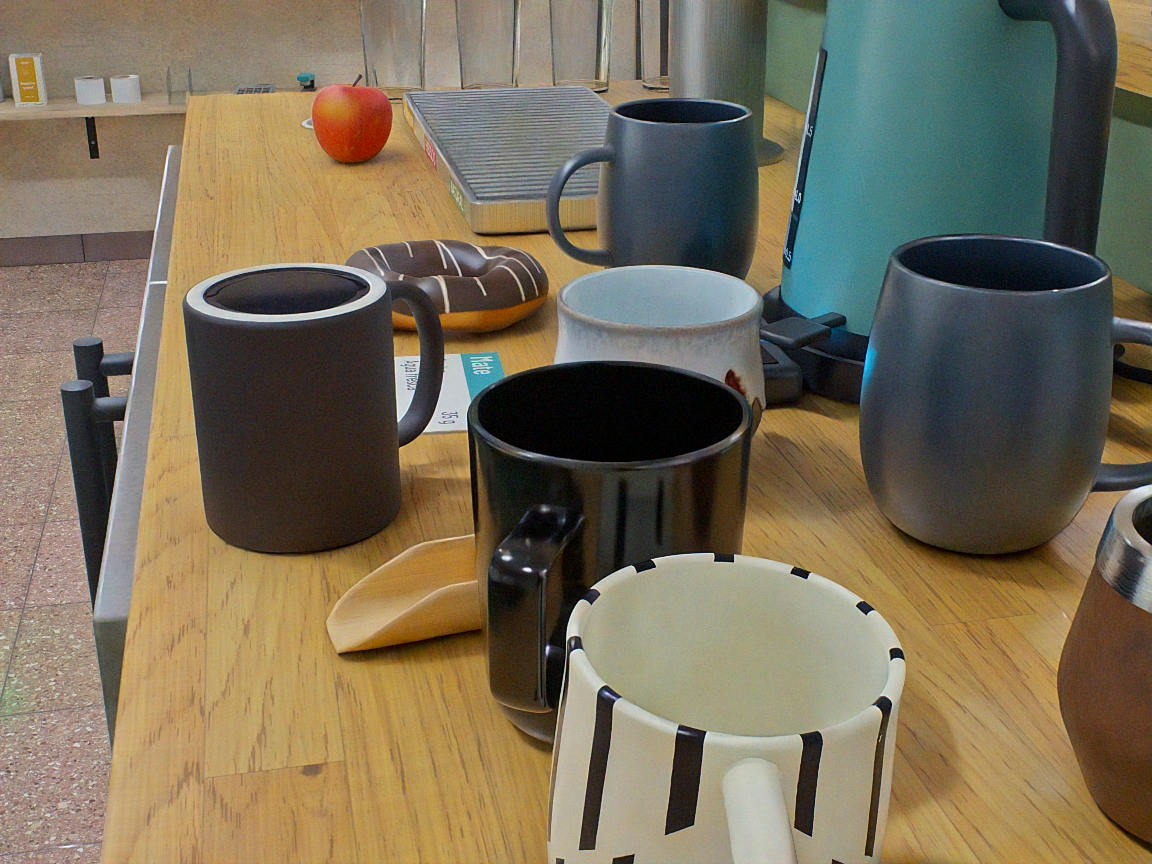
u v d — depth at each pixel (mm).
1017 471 539
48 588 2409
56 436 2993
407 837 419
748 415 439
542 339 813
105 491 1057
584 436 490
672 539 419
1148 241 886
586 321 593
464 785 441
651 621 397
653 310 663
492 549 437
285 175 1178
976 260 595
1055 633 523
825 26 725
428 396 647
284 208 1080
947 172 683
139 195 4117
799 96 1425
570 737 355
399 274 813
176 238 1004
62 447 2942
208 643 516
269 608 539
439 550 536
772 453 669
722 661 409
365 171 1191
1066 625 528
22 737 2022
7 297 3846
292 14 4023
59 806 1882
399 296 615
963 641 518
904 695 486
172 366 773
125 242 4148
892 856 412
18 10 3872
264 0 3994
